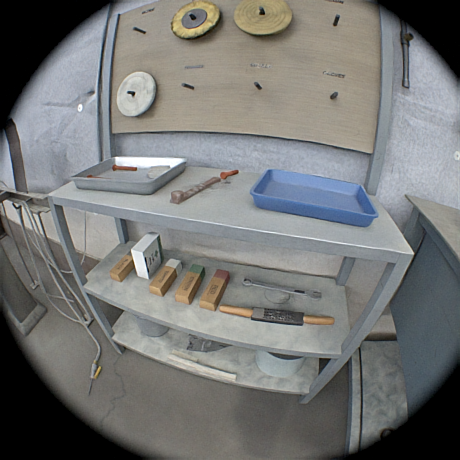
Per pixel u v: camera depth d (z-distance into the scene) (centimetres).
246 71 55.0
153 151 77.4
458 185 56.4
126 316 97.3
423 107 49.2
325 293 75.7
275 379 76.1
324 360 98.0
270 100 57.8
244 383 74.3
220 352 87.2
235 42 50.9
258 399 79.8
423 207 52.3
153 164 69.6
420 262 56.6
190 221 42.8
